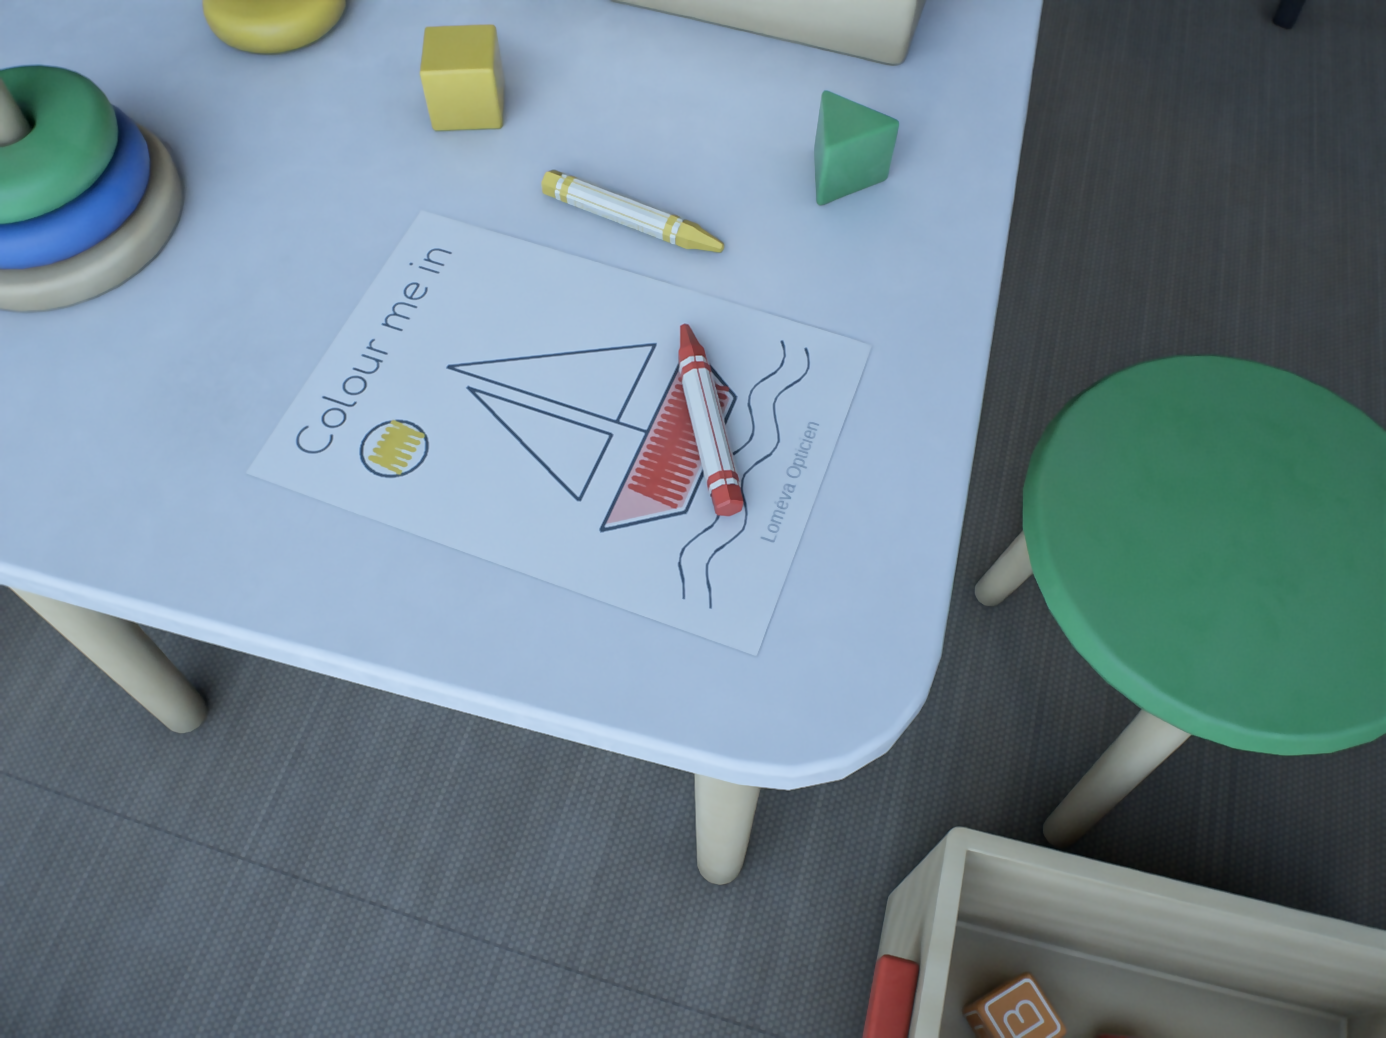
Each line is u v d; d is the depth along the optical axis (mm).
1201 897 607
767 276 480
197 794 828
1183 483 641
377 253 484
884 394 451
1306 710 575
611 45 552
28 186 430
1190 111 1202
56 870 798
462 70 491
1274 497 638
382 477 429
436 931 784
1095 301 1069
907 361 459
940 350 462
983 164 515
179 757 841
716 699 387
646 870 806
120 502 422
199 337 461
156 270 478
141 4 566
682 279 478
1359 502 637
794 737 381
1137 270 1089
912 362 458
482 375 452
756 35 557
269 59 545
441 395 447
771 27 549
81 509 421
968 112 532
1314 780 842
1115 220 1121
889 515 423
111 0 568
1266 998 753
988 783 840
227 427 439
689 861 810
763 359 458
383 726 856
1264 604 604
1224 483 642
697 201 501
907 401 449
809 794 835
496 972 771
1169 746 656
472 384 450
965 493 430
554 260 482
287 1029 750
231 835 814
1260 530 627
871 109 481
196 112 526
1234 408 668
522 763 844
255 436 437
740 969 774
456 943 780
